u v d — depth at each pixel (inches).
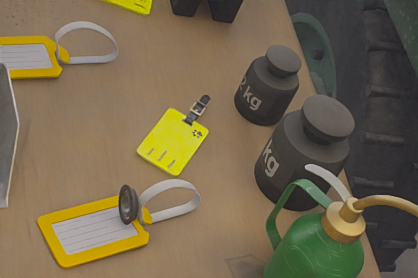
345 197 37.17
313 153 41.30
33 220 38.04
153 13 48.79
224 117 45.62
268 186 42.76
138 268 38.27
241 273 39.88
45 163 40.11
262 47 50.02
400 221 71.39
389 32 69.40
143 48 46.82
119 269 37.93
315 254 37.49
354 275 38.05
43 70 43.07
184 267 39.08
